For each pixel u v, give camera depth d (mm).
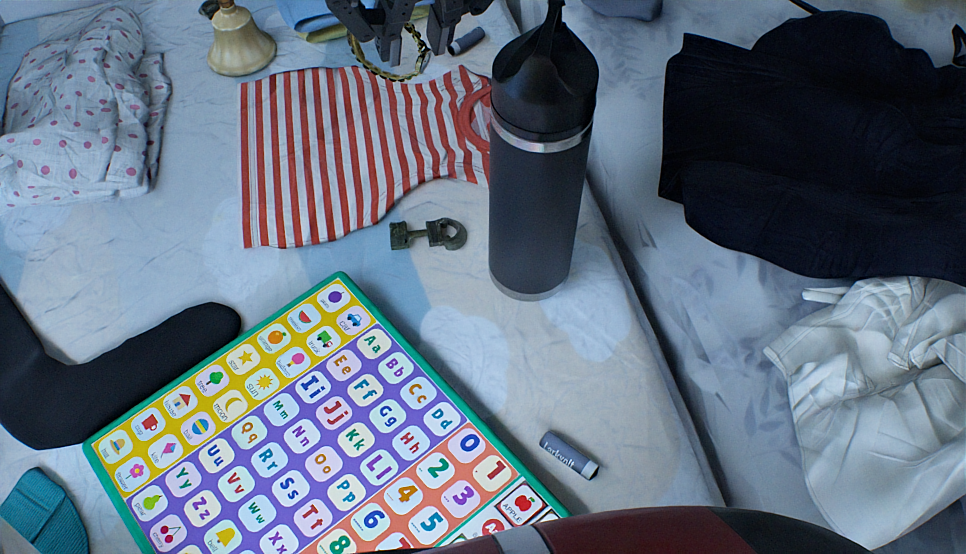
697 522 200
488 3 510
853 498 503
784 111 749
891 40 773
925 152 694
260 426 584
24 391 607
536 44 509
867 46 794
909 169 695
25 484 566
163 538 532
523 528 214
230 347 622
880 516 489
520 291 659
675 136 748
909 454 515
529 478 562
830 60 807
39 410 603
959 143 719
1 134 785
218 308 662
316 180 749
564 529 204
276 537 536
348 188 743
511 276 646
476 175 752
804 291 637
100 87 764
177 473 561
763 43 828
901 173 696
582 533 199
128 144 740
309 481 560
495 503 551
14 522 551
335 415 591
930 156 692
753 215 645
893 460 514
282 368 613
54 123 711
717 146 727
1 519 118
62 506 561
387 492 556
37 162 687
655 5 842
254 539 534
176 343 641
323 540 535
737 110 751
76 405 605
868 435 528
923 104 754
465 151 771
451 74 836
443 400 599
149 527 537
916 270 588
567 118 494
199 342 640
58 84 754
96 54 778
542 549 194
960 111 724
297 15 835
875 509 492
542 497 554
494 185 574
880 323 584
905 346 582
